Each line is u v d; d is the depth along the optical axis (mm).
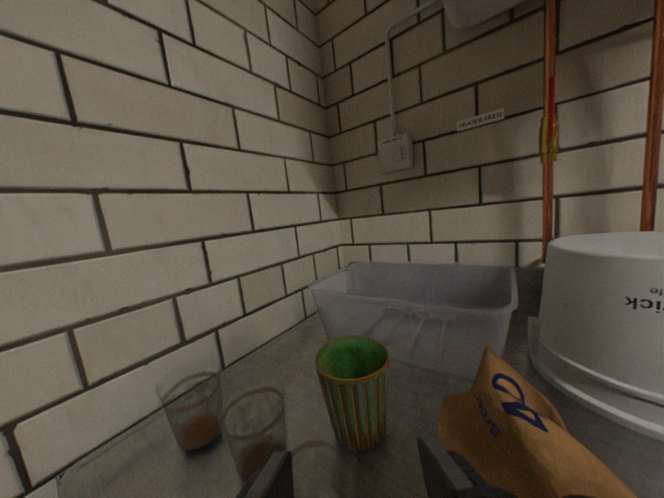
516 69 476
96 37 331
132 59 362
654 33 346
